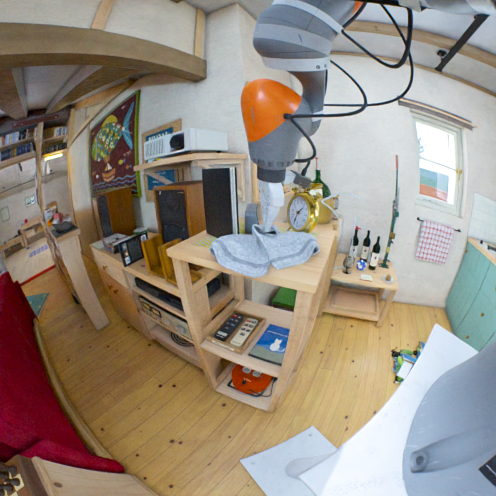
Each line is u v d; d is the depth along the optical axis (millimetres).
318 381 981
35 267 2363
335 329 1422
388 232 1434
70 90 614
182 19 443
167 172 1183
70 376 811
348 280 1351
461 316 728
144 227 1415
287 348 493
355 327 1389
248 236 587
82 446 241
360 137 1268
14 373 233
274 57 194
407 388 110
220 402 904
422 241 1183
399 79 723
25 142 1427
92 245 1259
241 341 713
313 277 406
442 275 1142
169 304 953
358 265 1415
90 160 1777
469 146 541
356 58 843
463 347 102
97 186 1816
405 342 1032
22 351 451
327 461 65
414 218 1233
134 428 602
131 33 317
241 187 963
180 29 487
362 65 860
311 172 1643
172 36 487
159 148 728
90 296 1340
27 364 413
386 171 1258
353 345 1210
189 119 976
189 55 634
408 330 1138
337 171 1514
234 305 940
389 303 1208
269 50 180
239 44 617
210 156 693
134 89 1085
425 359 134
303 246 505
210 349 702
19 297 931
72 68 435
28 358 475
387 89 868
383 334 1215
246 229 653
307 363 1152
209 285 1014
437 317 1098
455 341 124
